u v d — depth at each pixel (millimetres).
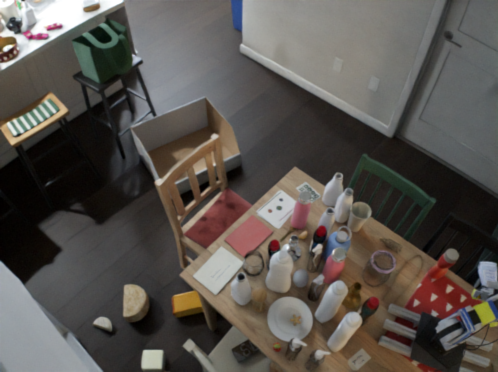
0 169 2941
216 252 1751
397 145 3159
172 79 3558
